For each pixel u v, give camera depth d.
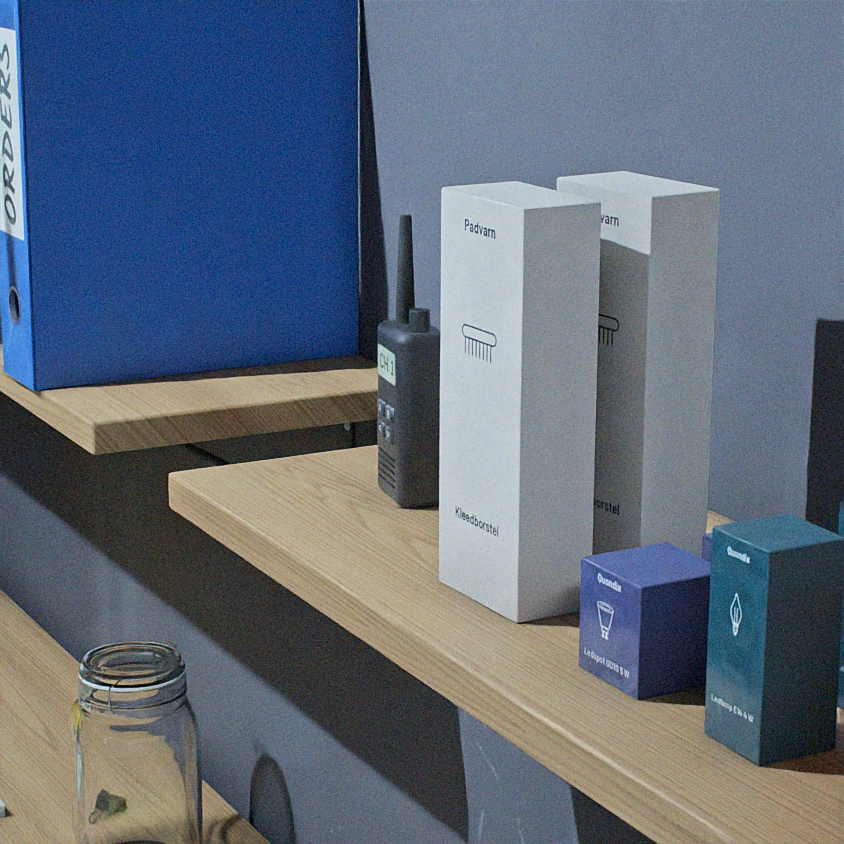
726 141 1.353
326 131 1.781
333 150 1.788
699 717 1.072
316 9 1.753
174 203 1.733
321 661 1.992
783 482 1.342
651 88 1.419
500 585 1.209
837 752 1.031
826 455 1.301
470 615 1.214
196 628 2.264
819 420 1.303
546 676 1.124
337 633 1.953
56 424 1.694
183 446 1.811
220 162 1.743
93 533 2.523
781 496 1.345
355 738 1.945
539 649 1.162
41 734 2.379
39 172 1.674
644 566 1.108
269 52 1.742
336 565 1.298
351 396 1.719
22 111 1.657
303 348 1.816
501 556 1.204
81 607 2.594
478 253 1.186
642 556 1.124
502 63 1.583
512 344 1.167
